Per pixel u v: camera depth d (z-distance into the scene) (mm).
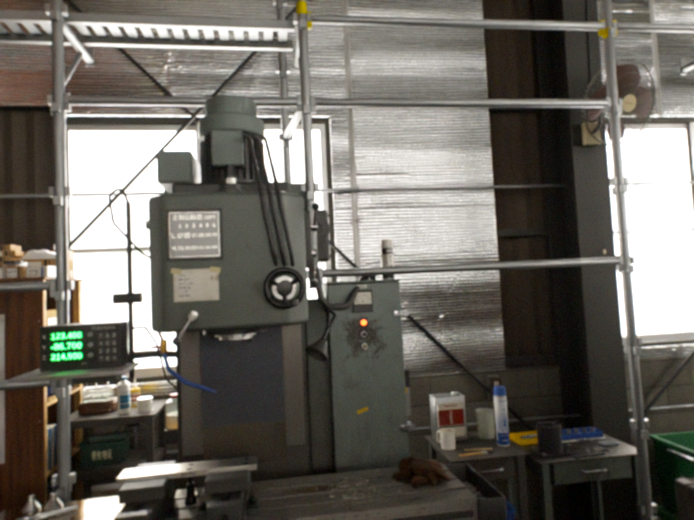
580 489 3795
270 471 2531
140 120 3580
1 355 2735
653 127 4209
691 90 4176
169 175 2192
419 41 3865
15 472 2714
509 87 4072
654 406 3945
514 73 4061
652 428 3931
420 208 3780
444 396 3053
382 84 3800
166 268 1836
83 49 2721
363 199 3721
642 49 4136
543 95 3964
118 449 3017
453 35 3908
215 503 1804
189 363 2474
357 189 3650
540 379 3827
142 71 3518
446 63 3885
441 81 3870
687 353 4015
